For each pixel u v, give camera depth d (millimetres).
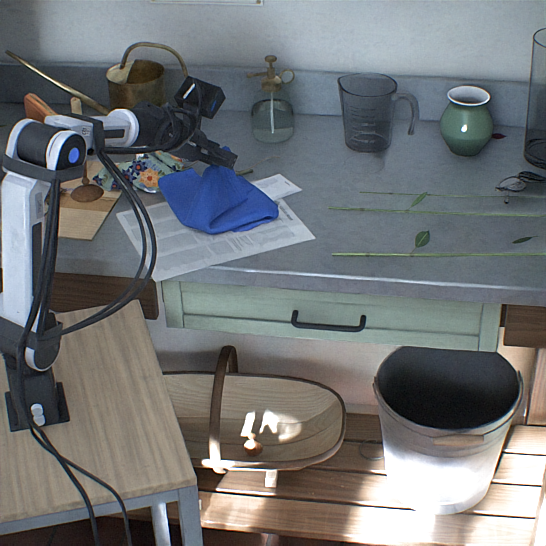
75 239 1934
